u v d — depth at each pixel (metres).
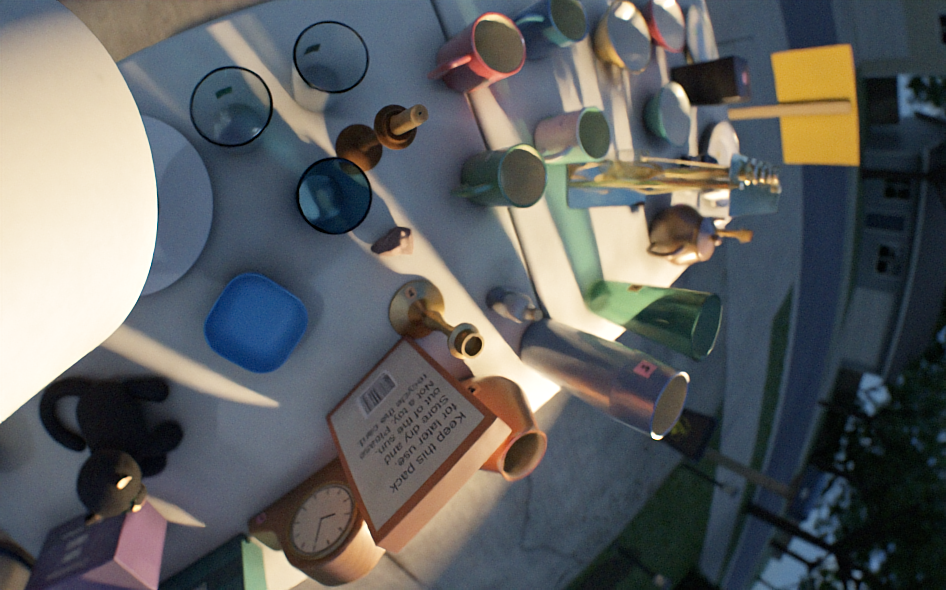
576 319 0.674
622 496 2.495
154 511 0.343
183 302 0.349
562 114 0.509
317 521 0.380
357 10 0.385
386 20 0.406
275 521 0.401
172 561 0.363
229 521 0.404
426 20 0.431
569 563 2.330
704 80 0.659
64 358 0.101
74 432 0.288
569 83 0.571
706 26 0.759
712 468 3.663
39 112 0.070
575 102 0.585
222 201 0.355
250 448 0.410
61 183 0.081
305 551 0.346
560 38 0.438
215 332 0.358
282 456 0.434
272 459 0.427
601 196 0.650
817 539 4.745
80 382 0.282
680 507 3.412
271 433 0.423
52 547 0.240
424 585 1.614
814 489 2.349
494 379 0.494
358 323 0.462
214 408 0.381
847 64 0.811
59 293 0.085
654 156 0.725
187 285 0.349
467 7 0.455
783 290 4.009
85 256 0.097
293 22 0.352
